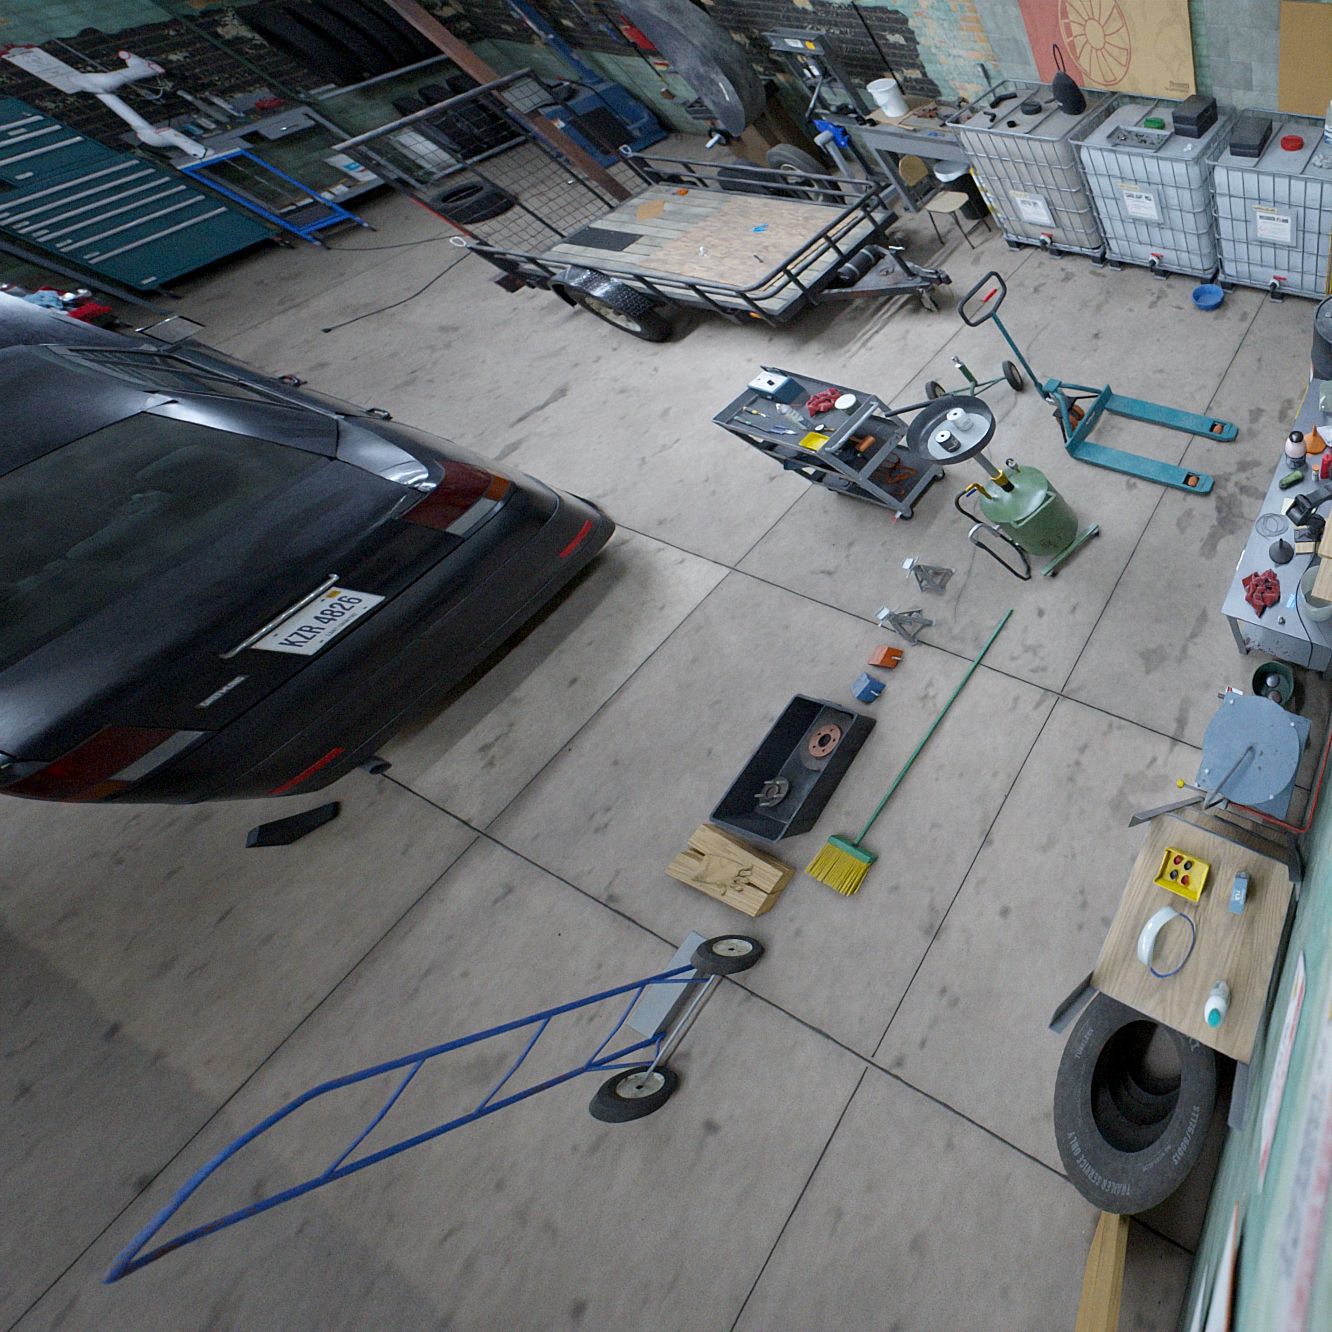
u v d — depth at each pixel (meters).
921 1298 1.801
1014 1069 2.094
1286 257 4.212
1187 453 3.743
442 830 2.597
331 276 5.223
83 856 2.577
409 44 5.728
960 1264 1.838
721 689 2.933
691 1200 1.933
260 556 2.210
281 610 2.179
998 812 2.578
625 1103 1.924
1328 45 3.685
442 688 2.634
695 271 4.310
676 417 4.064
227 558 2.202
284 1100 2.101
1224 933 1.527
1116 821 2.542
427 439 2.786
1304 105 4.019
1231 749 1.394
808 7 4.775
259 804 2.681
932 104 4.996
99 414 2.289
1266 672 2.868
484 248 4.142
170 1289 1.854
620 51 5.952
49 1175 2.008
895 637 3.068
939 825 2.553
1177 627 3.056
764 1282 1.828
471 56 4.083
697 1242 1.880
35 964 2.355
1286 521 2.425
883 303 4.760
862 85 5.293
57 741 1.870
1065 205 4.499
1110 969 1.491
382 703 2.454
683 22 4.337
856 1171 1.960
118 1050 2.194
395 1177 1.982
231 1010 2.253
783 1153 1.989
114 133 4.824
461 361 4.483
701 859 2.463
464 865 2.515
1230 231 4.177
